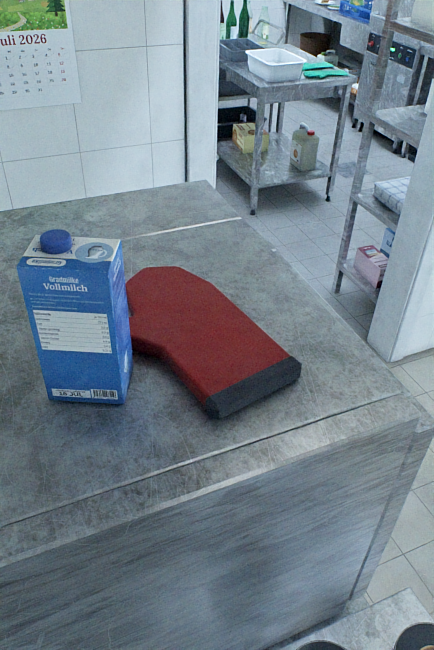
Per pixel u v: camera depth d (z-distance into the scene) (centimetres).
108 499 54.4
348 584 90.8
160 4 133.5
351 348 73.1
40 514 53.1
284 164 396.9
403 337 261.5
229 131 441.9
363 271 291.6
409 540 198.2
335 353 72.2
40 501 53.9
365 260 287.7
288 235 363.1
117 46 135.3
